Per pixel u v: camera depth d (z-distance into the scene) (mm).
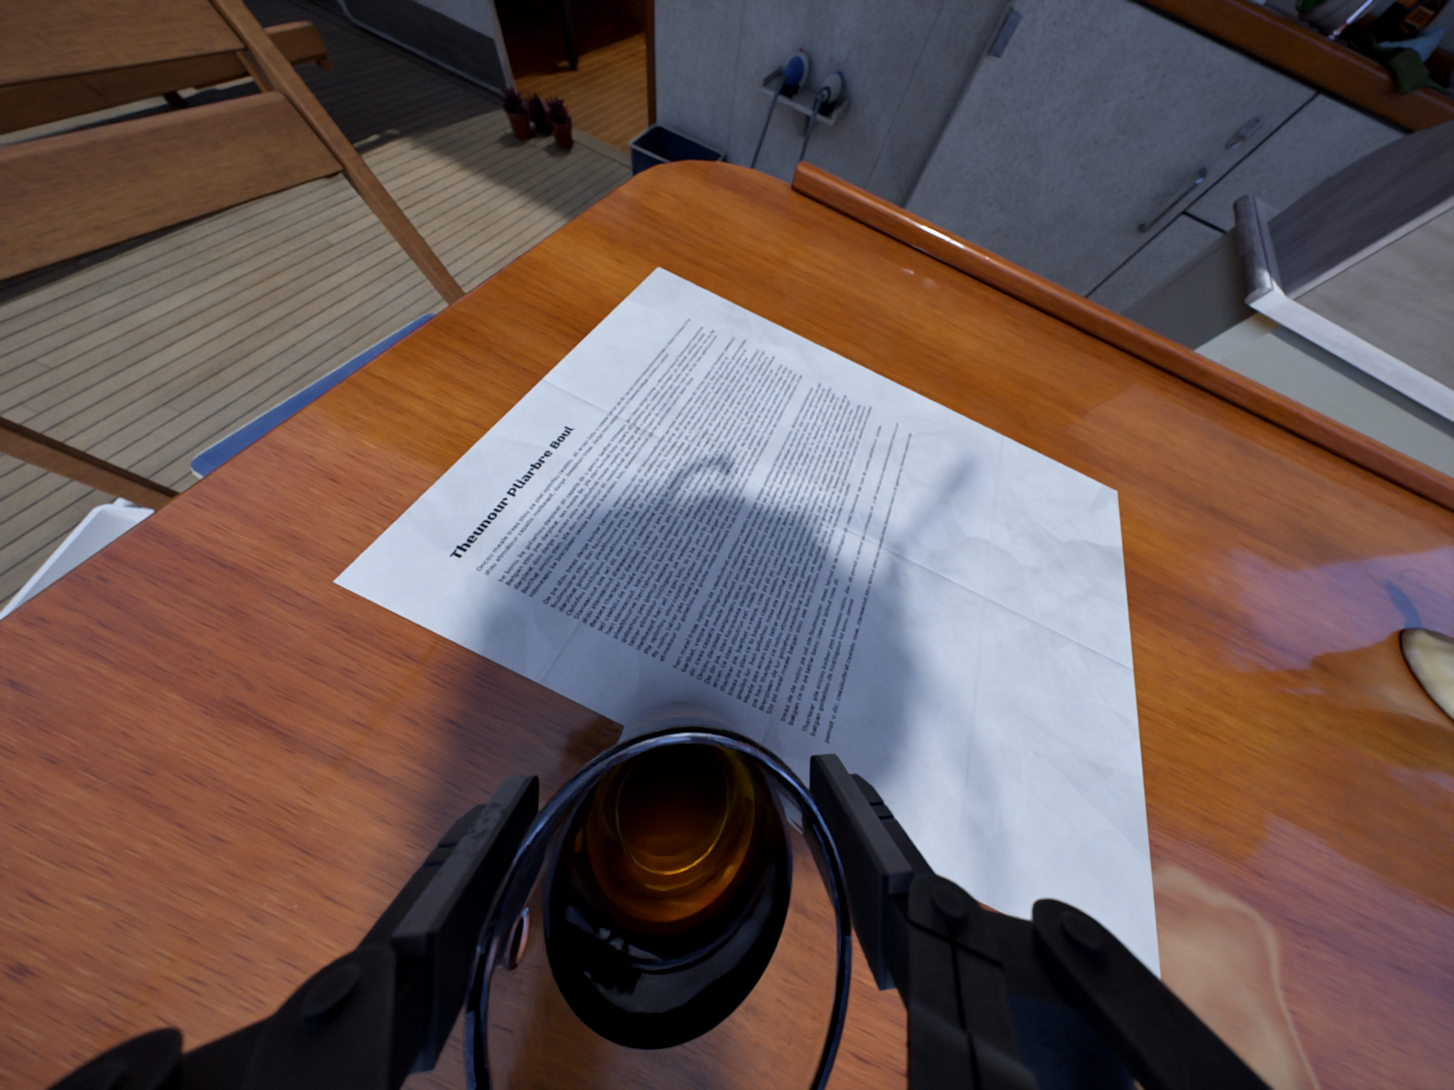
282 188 389
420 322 488
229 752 128
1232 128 732
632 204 305
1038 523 248
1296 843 192
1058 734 190
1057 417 301
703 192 334
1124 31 694
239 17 336
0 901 106
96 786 119
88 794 118
